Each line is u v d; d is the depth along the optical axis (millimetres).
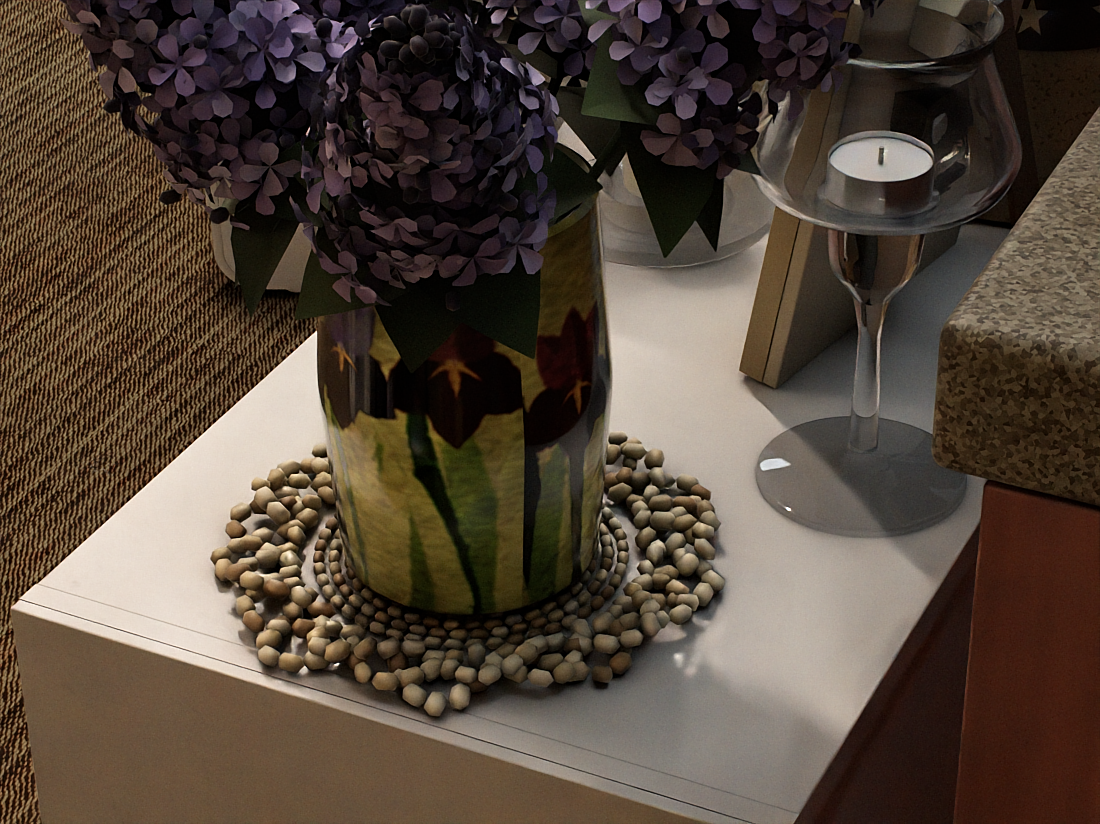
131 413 2574
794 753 875
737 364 1085
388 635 927
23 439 2536
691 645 926
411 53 730
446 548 910
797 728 886
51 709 966
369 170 772
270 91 823
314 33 838
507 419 882
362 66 750
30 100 3170
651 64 798
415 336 836
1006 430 603
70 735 969
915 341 1099
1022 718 642
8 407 2586
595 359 900
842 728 886
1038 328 595
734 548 975
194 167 837
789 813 850
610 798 861
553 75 908
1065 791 647
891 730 950
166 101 817
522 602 929
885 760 952
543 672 897
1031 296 607
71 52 3286
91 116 3132
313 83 834
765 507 997
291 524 978
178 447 2522
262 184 835
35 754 983
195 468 1024
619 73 804
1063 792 648
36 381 2626
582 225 873
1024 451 603
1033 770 648
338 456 917
